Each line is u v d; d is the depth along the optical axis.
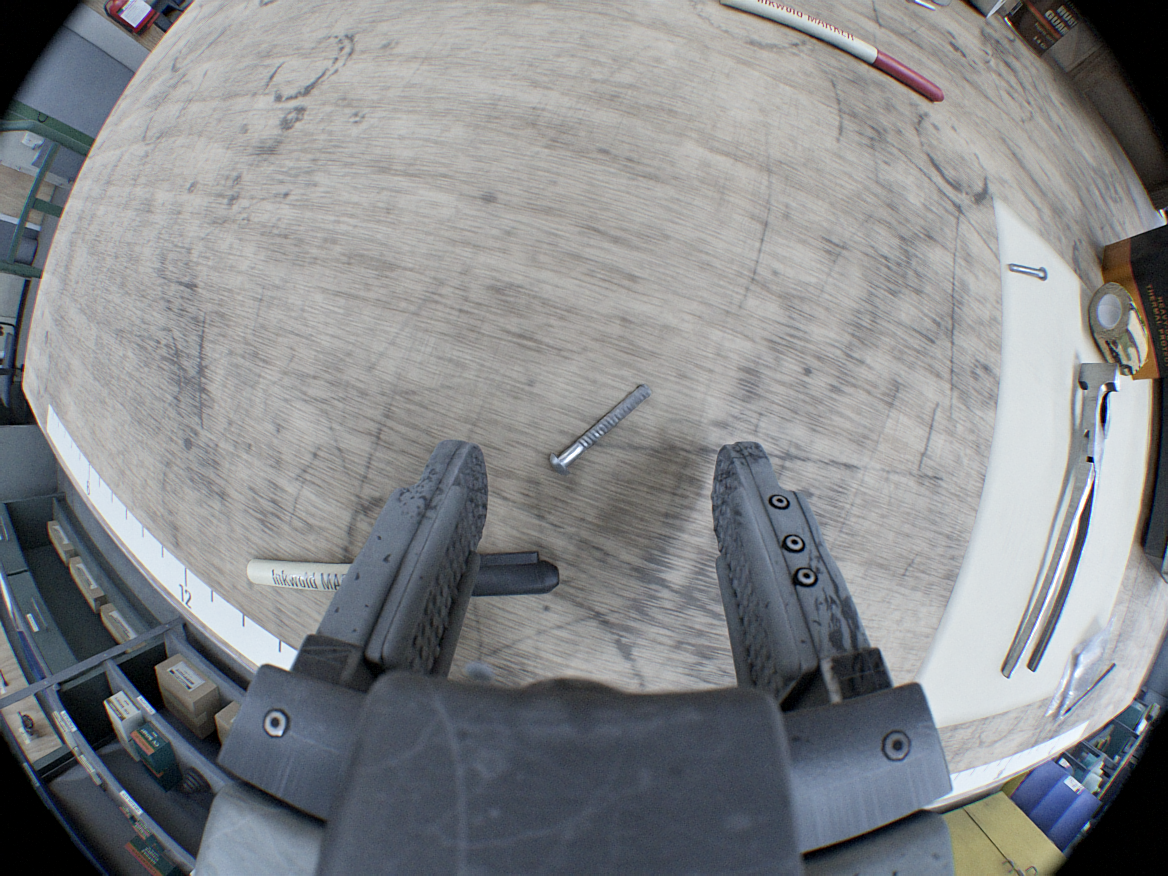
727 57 0.145
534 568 0.142
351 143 0.154
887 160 0.142
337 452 0.155
